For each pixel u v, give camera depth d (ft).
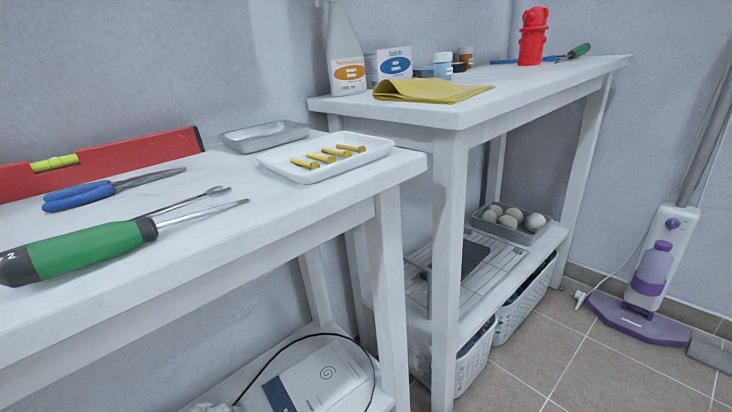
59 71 1.535
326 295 2.879
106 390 2.105
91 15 1.551
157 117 1.849
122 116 1.742
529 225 3.925
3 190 1.416
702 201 3.281
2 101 1.445
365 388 2.397
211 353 2.548
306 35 2.294
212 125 2.057
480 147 4.403
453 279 2.182
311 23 2.292
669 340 3.503
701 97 3.014
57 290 0.814
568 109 3.868
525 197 4.704
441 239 2.048
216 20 1.901
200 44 1.883
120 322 0.974
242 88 2.111
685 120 3.152
